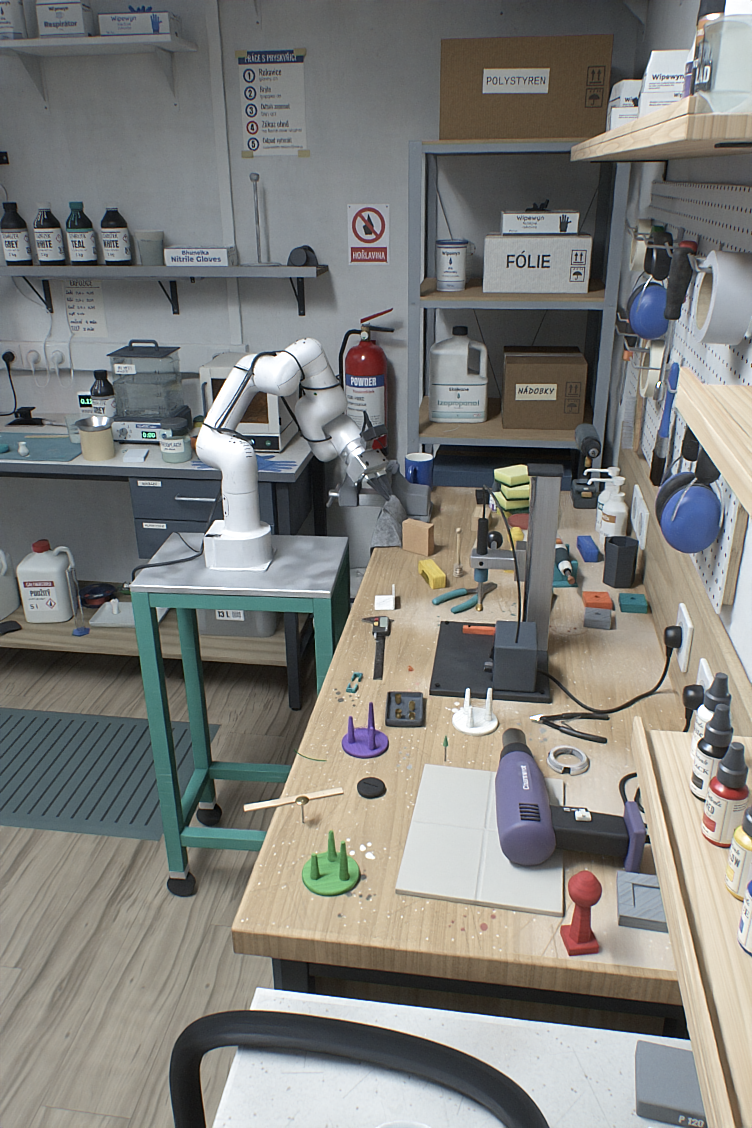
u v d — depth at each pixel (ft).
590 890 3.084
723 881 1.941
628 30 8.434
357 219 9.489
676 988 3.116
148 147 9.517
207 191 9.612
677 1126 2.752
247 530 6.328
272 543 6.836
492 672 4.800
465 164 9.122
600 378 8.161
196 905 7.295
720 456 1.639
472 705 4.704
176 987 6.560
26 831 8.145
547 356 8.814
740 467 1.502
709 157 5.001
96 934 7.028
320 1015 3.130
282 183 9.464
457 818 3.844
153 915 7.201
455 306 8.100
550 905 3.382
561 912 3.352
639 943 3.244
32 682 10.548
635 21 8.396
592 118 7.528
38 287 10.336
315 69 8.969
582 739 4.411
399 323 9.886
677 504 3.909
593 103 7.480
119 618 10.683
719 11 3.317
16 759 9.128
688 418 1.939
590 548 6.392
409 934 3.294
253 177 9.109
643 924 3.291
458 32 8.649
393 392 10.218
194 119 9.333
